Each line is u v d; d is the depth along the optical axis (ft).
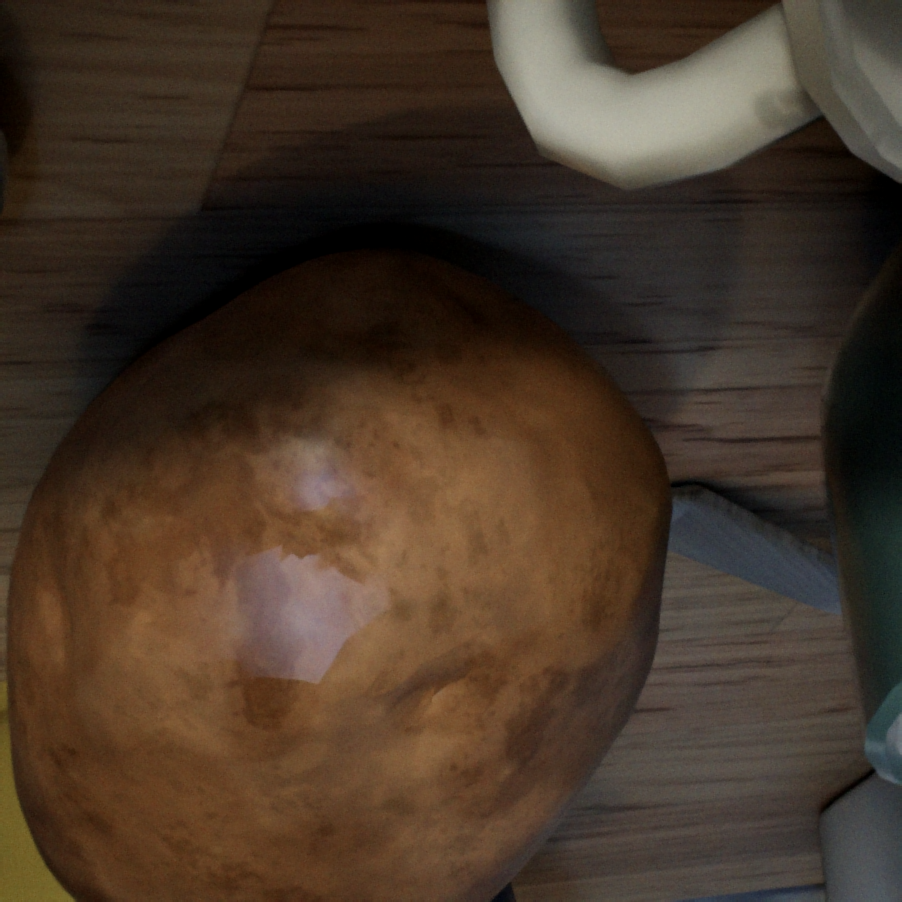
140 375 0.827
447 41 0.790
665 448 1.098
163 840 0.845
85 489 0.811
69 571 0.817
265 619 0.778
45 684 0.844
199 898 0.864
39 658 0.846
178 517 0.779
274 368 0.778
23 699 0.860
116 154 0.808
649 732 1.443
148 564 0.786
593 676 0.840
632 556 0.829
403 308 0.804
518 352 0.809
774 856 1.742
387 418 0.771
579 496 0.806
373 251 0.832
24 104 0.773
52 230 0.840
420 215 0.881
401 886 0.875
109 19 0.744
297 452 0.766
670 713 1.420
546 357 0.815
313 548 0.775
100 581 0.798
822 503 1.190
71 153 0.802
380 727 0.804
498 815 0.862
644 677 0.899
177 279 0.885
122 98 0.781
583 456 0.808
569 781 0.880
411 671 0.789
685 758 1.500
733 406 1.074
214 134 0.809
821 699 1.454
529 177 0.873
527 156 0.860
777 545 1.160
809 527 1.214
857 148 0.500
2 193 0.755
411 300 0.807
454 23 0.782
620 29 0.804
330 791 0.822
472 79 0.812
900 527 0.819
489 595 0.789
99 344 0.915
